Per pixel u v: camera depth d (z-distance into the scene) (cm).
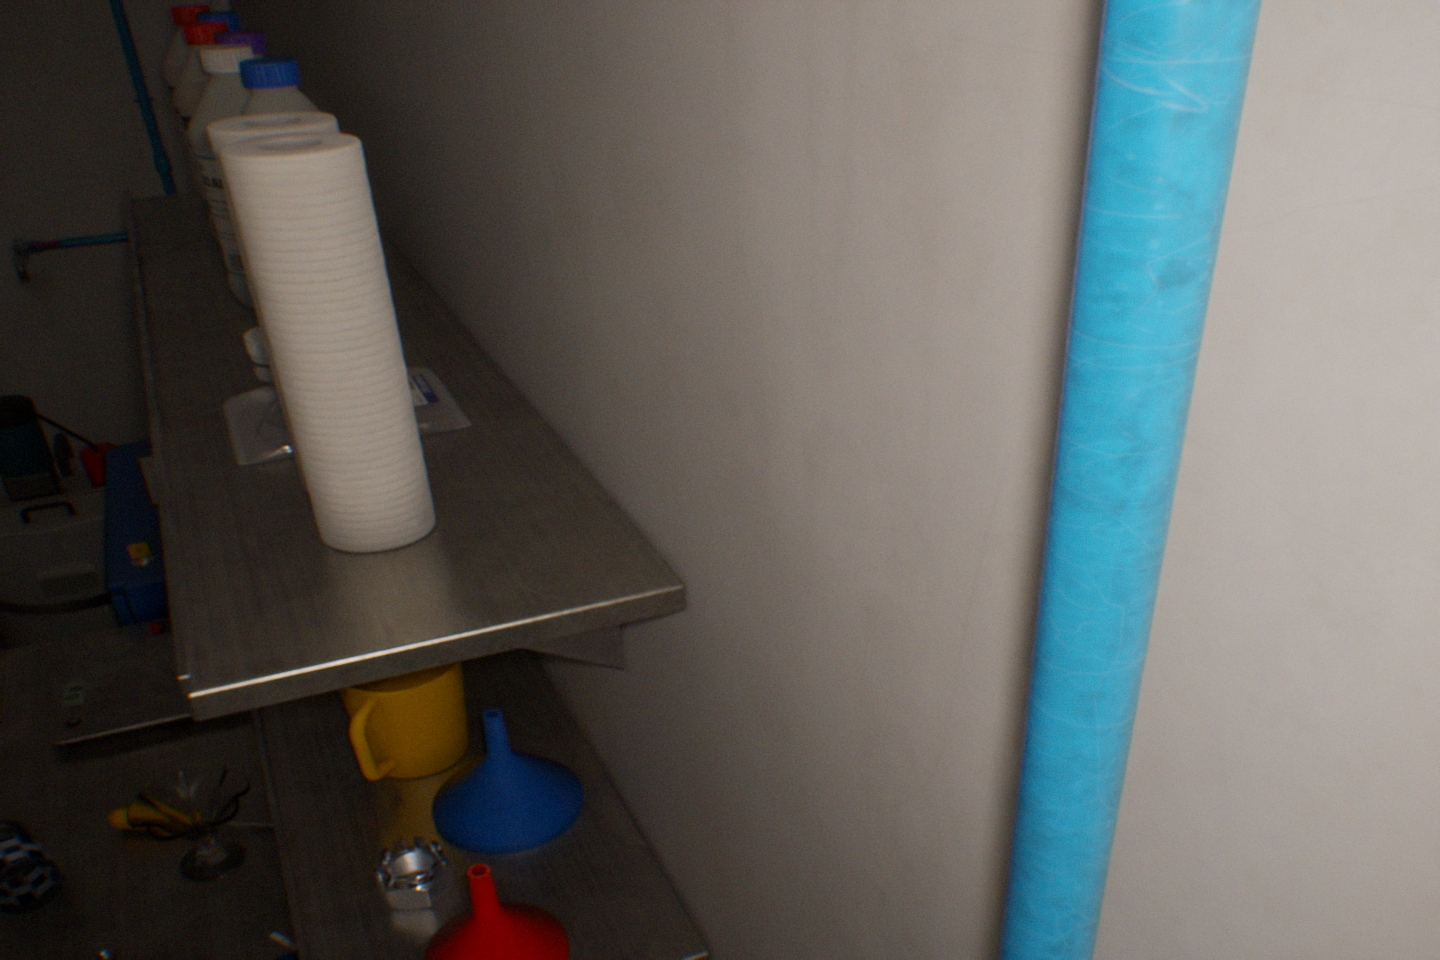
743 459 54.1
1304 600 26.2
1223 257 25.8
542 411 87.7
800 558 51.1
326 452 65.8
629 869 89.1
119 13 242.2
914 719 45.2
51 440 283.9
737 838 70.7
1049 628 25.5
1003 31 30.3
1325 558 25.4
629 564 67.3
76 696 162.1
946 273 35.5
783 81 41.5
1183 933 33.4
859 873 54.4
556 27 62.1
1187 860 32.3
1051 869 28.9
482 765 92.5
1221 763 30.1
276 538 71.2
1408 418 22.7
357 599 64.9
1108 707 25.9
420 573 67.1
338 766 100.5
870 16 35.6
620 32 54.2
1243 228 25.1
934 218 35.3
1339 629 25.5
